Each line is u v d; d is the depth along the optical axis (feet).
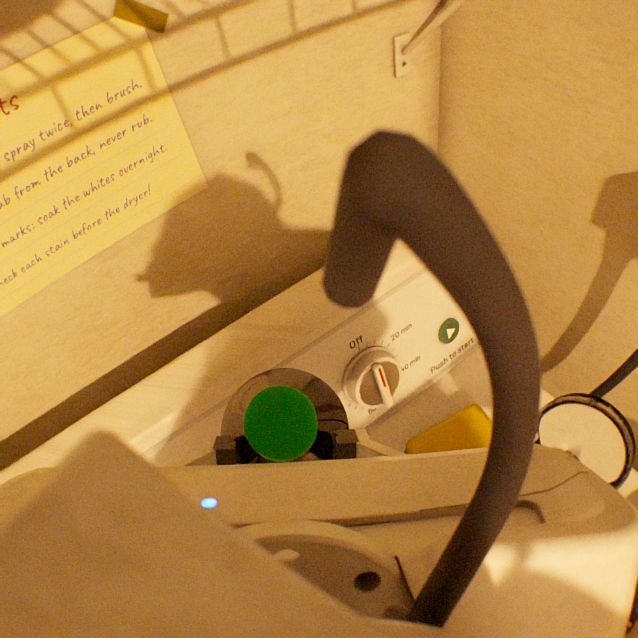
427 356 1.870
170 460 1.461
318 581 0.320
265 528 0.323
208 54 1.302
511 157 1.810
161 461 1.446
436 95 1.945
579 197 1.625
